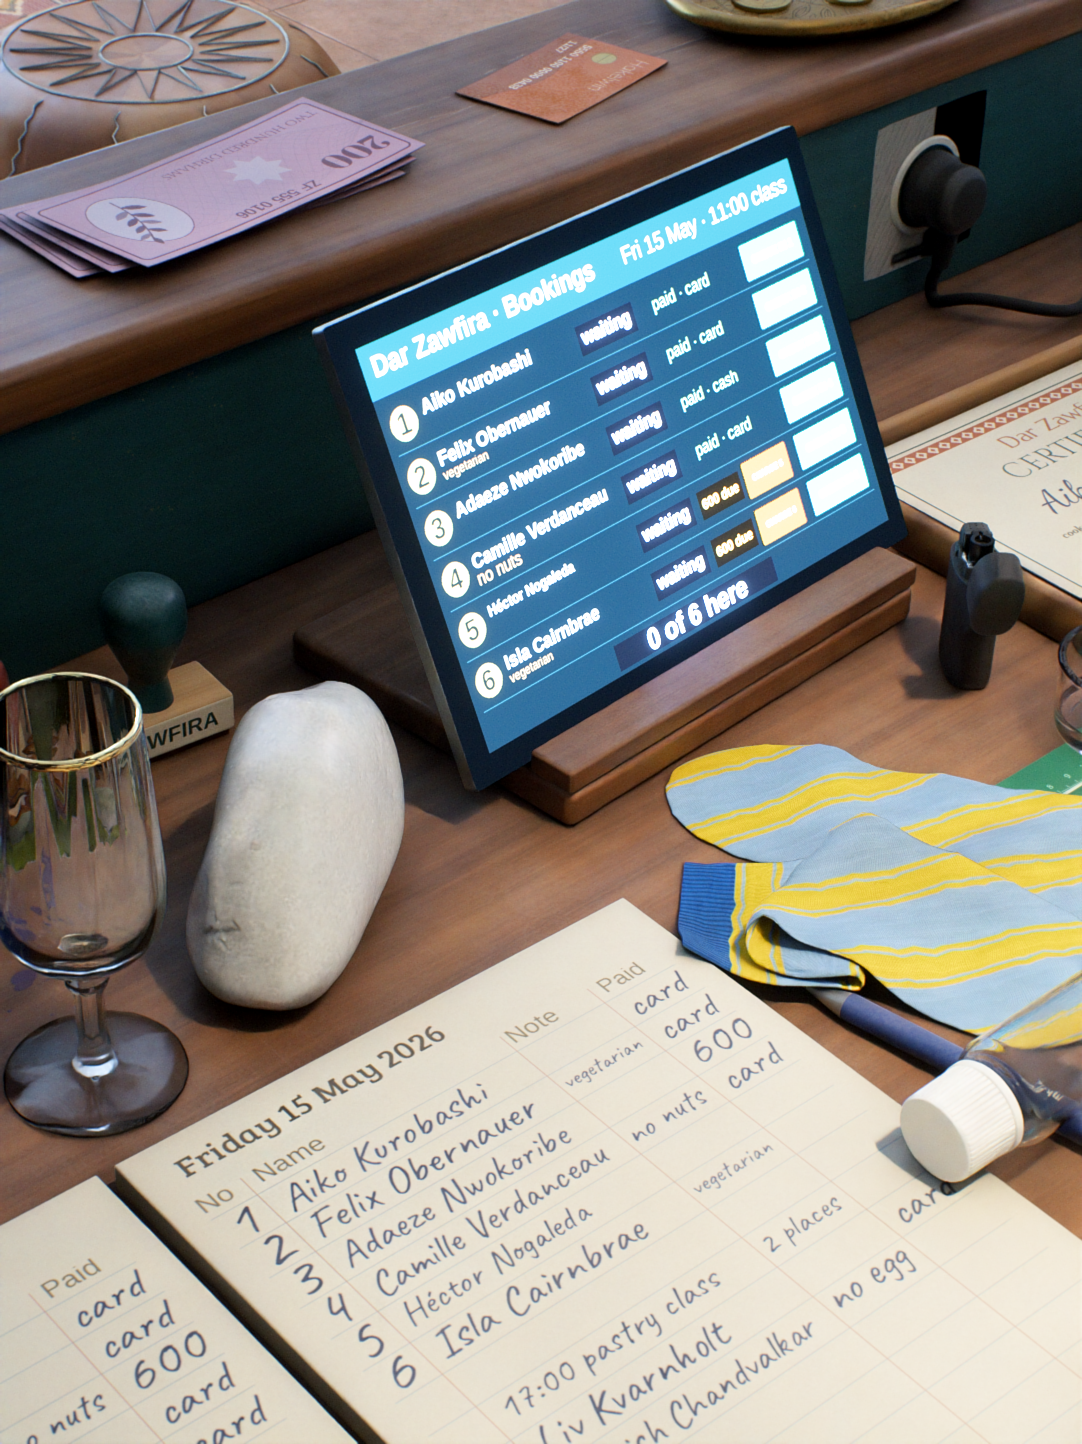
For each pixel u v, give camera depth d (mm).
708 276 1035
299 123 1134
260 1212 807
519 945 928
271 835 872
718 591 1040
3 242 1053
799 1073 860
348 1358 762
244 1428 741
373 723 918
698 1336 771
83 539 1036
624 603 1009
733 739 1028
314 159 1107
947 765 1017
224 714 1015
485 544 965
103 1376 755
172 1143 829
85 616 1055
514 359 972
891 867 946
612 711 996
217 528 1082
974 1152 807
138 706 796
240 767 885
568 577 991
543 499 982
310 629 1054
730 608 1045
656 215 1017
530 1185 818
